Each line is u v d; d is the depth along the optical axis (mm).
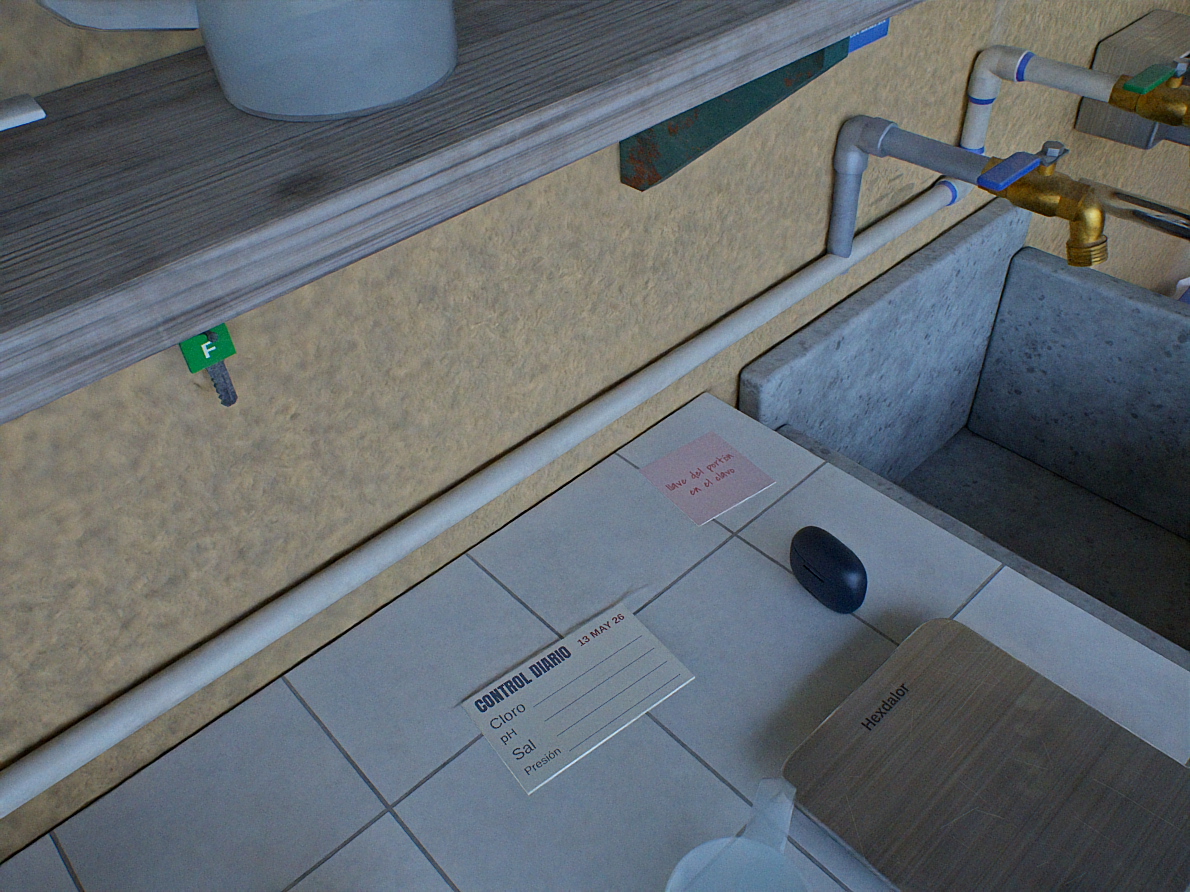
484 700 597
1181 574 1042
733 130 533
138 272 267
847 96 761
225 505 532
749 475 736
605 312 681
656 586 660
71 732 518
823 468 738
